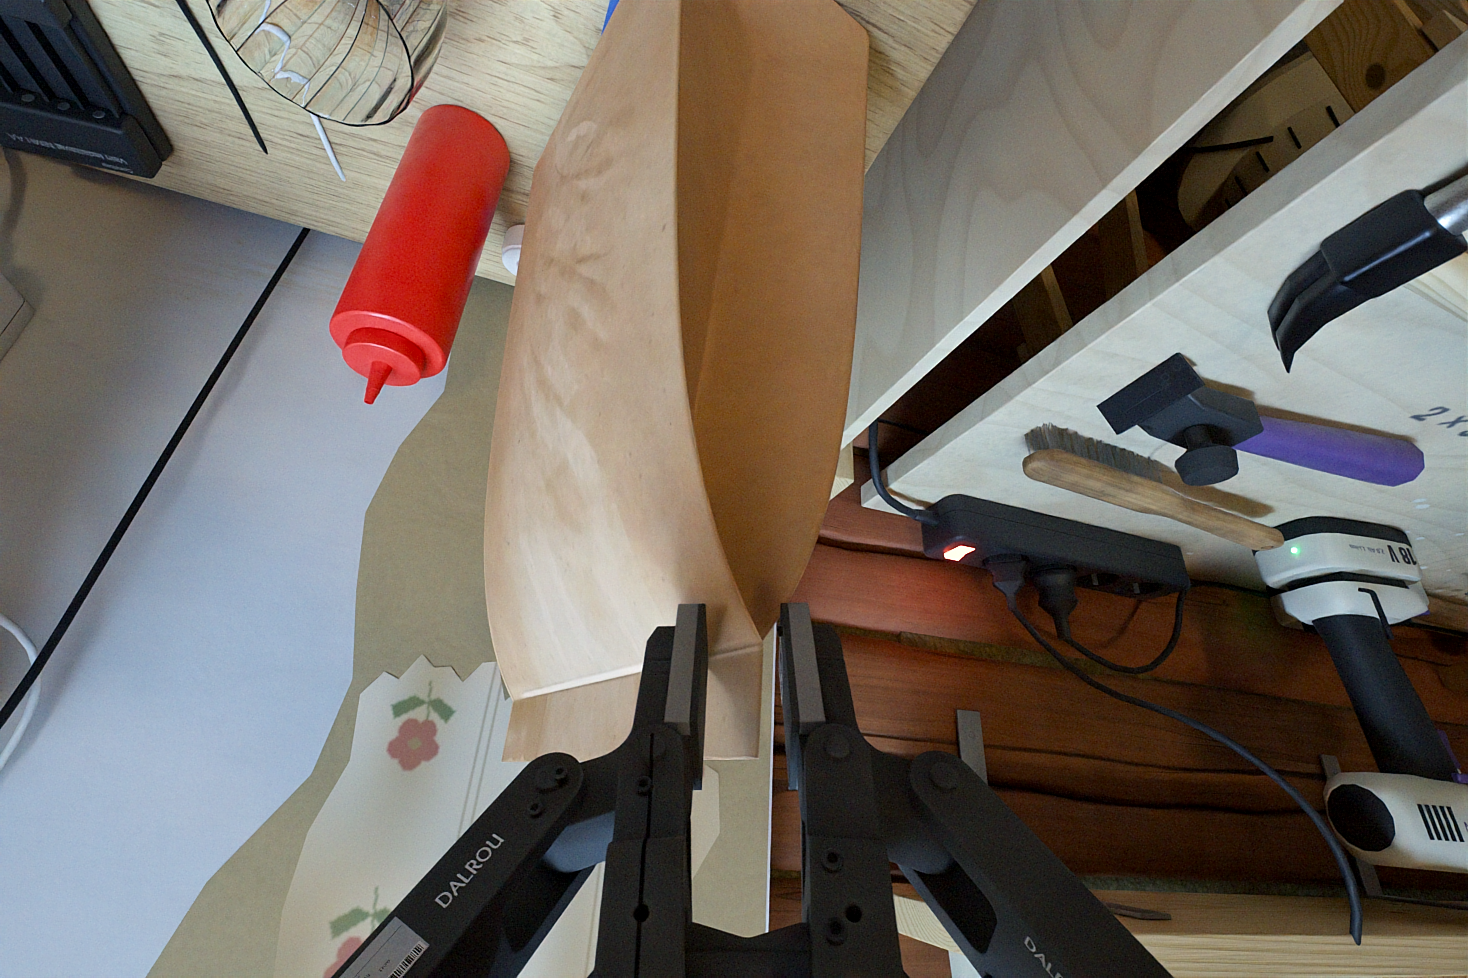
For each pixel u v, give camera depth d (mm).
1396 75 426
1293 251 308
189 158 420
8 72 359
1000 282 342
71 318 408
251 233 473
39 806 314
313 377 445
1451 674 833
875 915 91
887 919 90
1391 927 417
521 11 328
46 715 328
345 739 367
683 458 166
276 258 472
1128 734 615
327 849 344
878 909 91
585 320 229
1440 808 455
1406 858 448
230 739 350
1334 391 402
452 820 368
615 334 207
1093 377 404
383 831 355
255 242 471
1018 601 636
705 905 395
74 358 400
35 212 427
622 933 89
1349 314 342
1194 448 386
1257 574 691
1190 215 944
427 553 423
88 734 331
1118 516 583
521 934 112
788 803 480
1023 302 718
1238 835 611
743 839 418
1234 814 621
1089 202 293
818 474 195
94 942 302
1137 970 89
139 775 331
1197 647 697
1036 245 321
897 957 86
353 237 473
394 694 384
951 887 117
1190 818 600
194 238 457
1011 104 366
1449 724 817
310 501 412
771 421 213
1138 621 684
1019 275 334
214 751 345
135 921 309
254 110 387
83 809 319
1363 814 468
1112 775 589
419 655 397
